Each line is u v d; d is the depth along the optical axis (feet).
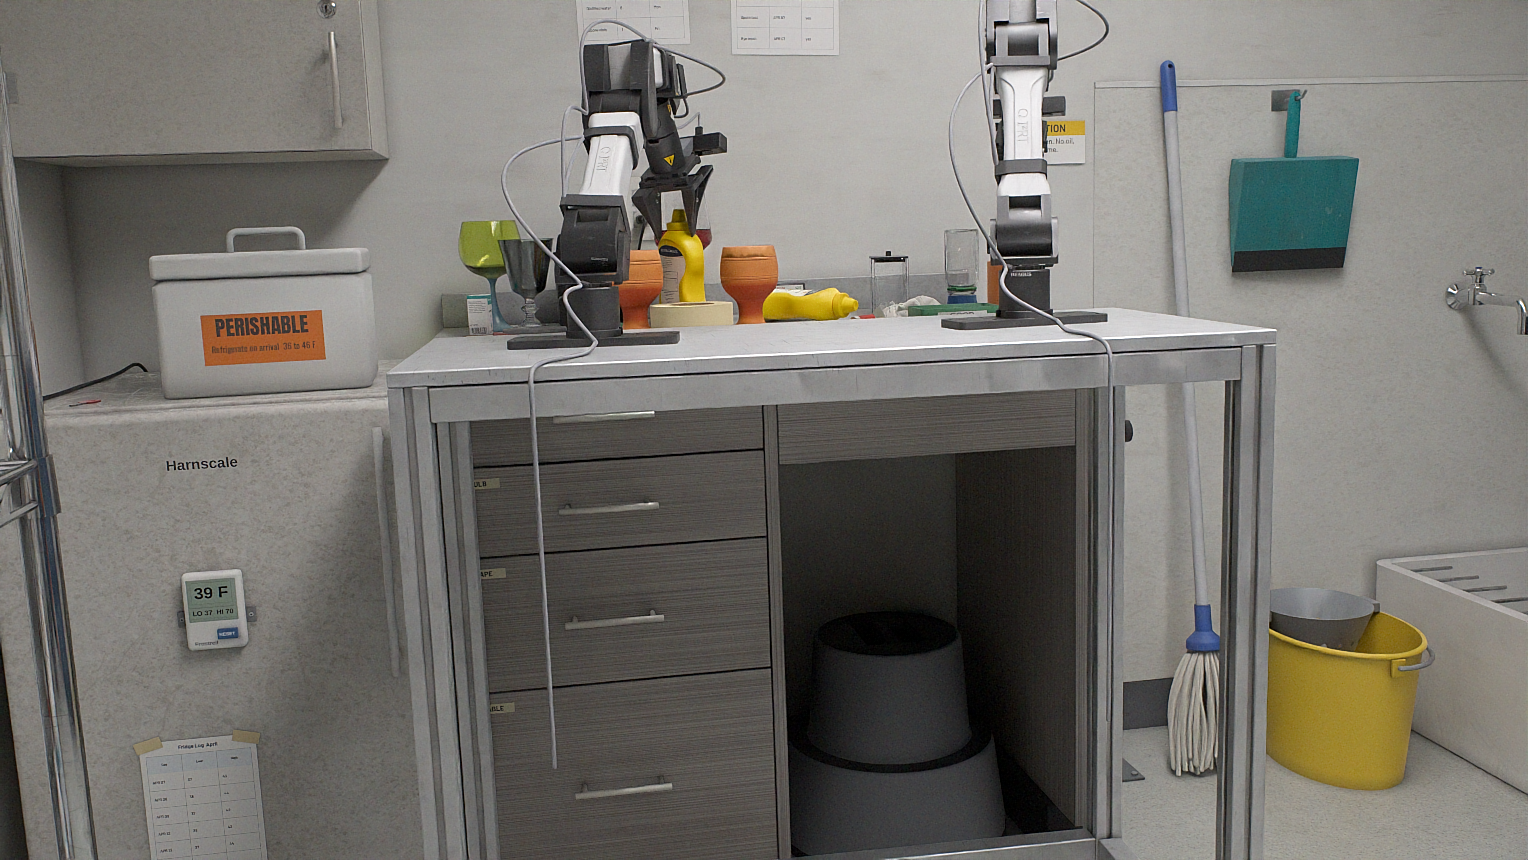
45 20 6.207
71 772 2.956
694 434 6.028
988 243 5.234
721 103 7.689
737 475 6.092
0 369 2.808
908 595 8.346
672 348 4.720
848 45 7.769
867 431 6.172
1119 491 6.021
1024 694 7.283
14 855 5.981
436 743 4.443
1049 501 6.749
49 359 6.779
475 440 5.858
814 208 7.876
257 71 6.402
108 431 5.457
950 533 8.334
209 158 6.792
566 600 6.037
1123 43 8.063
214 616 5.577
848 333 5.100
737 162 7.755
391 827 5.915
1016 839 6.296
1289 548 8.765
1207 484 8.590
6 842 5.904
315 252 5.894
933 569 8.350
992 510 7.624
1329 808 7.483
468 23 7.378
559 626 6.049
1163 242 8.290
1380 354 8.673
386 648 5.793
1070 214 8.164
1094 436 6.047
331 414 5.605
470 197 7.518
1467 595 7.985
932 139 7.941
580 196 5.040
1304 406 8.631
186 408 5.618
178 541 5.571
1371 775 7.669
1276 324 8.510
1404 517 8.884
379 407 5.639
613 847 6.253
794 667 8.282
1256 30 8.201
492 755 5.881
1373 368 8.679
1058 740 6.826
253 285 5.845
